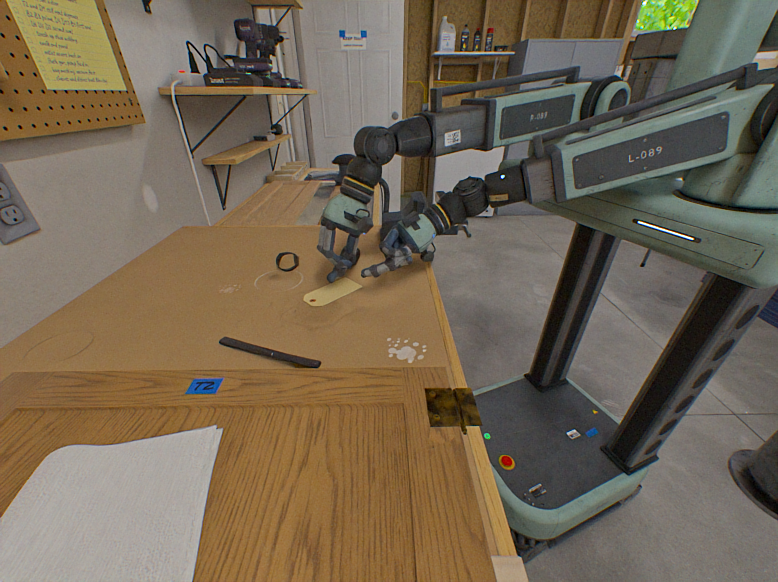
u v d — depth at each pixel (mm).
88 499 279
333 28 2563
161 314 614
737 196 470
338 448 325
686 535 1084
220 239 930
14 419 356
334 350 527
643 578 989
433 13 3269
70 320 599
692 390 839
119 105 754
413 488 287
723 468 1277
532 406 1210
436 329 573
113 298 663
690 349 780
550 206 747
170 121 975
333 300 650
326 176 1832
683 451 1338
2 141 542
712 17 552
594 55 3091
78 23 652
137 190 841
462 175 3555
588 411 1191
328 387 387
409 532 263
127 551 247
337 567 244
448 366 496
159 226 922
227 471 306
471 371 1726
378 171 563
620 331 2011
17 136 542
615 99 660
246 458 317
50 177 620
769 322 2073
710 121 464
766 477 1158
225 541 258
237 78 973
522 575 251
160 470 299
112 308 632
